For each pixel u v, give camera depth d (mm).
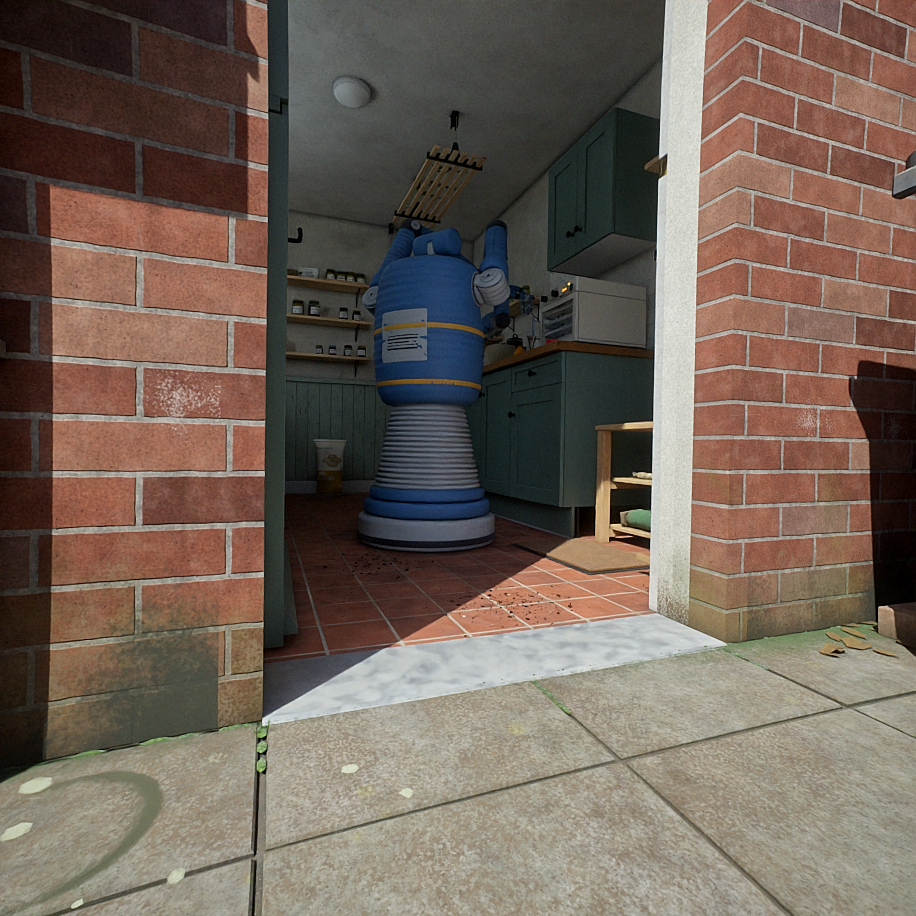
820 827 567
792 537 1140
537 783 620
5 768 644
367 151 3291
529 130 3048
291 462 4177
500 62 2522
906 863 527
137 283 682
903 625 1115
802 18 1110
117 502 678
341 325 4254
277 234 979
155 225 688
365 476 4396
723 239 1089
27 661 648
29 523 646
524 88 2698
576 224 2623
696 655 1010
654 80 2528
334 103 2840
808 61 1121
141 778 619
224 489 724
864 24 1177
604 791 608
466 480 2091
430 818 559
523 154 3297
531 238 3681
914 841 556
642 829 551
